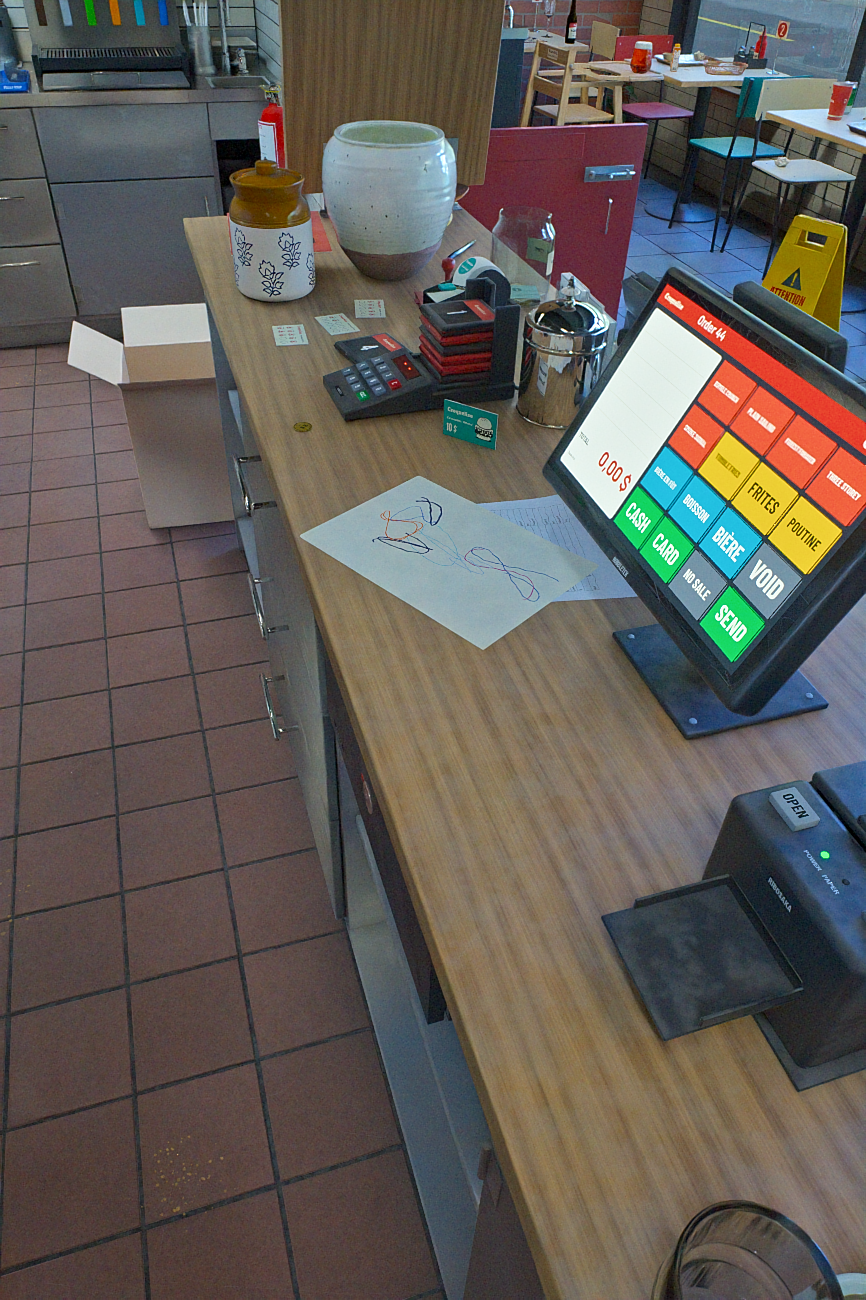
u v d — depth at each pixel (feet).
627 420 2.718
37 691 7.163
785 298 11.365
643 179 19.833
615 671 3.047
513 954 2.239
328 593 3.328
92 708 7.037
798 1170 1.882
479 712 2.880
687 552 2.398
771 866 1.974
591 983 2.187
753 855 2.036
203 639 7.699
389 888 2.856
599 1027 2.104
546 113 15.959
